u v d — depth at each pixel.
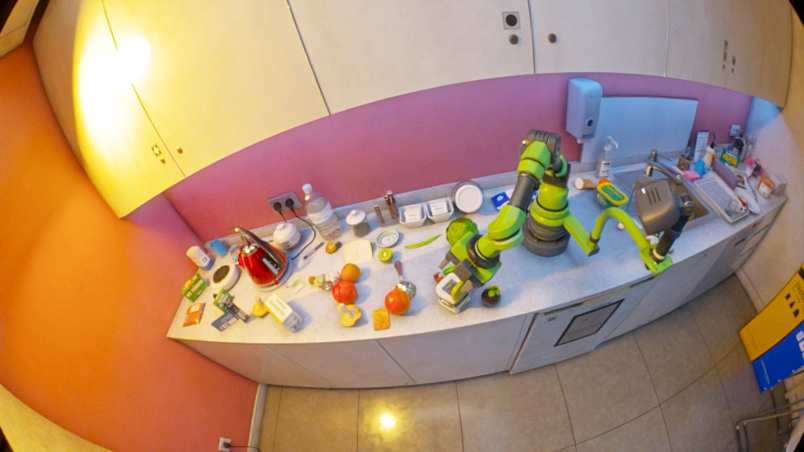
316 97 0.524
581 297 0.635
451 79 0.508
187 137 0.543
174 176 0.622
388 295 0.737
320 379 1.187
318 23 0.407
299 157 0.971
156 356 0.774
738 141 0.608
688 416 0.593
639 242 0.372
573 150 0.966
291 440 1.175
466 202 0.922
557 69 0.473
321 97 0.525
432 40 0.447
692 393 0.670
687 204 0.233
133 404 0.538
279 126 0.564
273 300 0.816
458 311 0.711
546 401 1.069
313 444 1.149
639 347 1.054
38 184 0.276
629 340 1.114
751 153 0.644
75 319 0.407
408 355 0.897
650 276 0.624
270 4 0.360
